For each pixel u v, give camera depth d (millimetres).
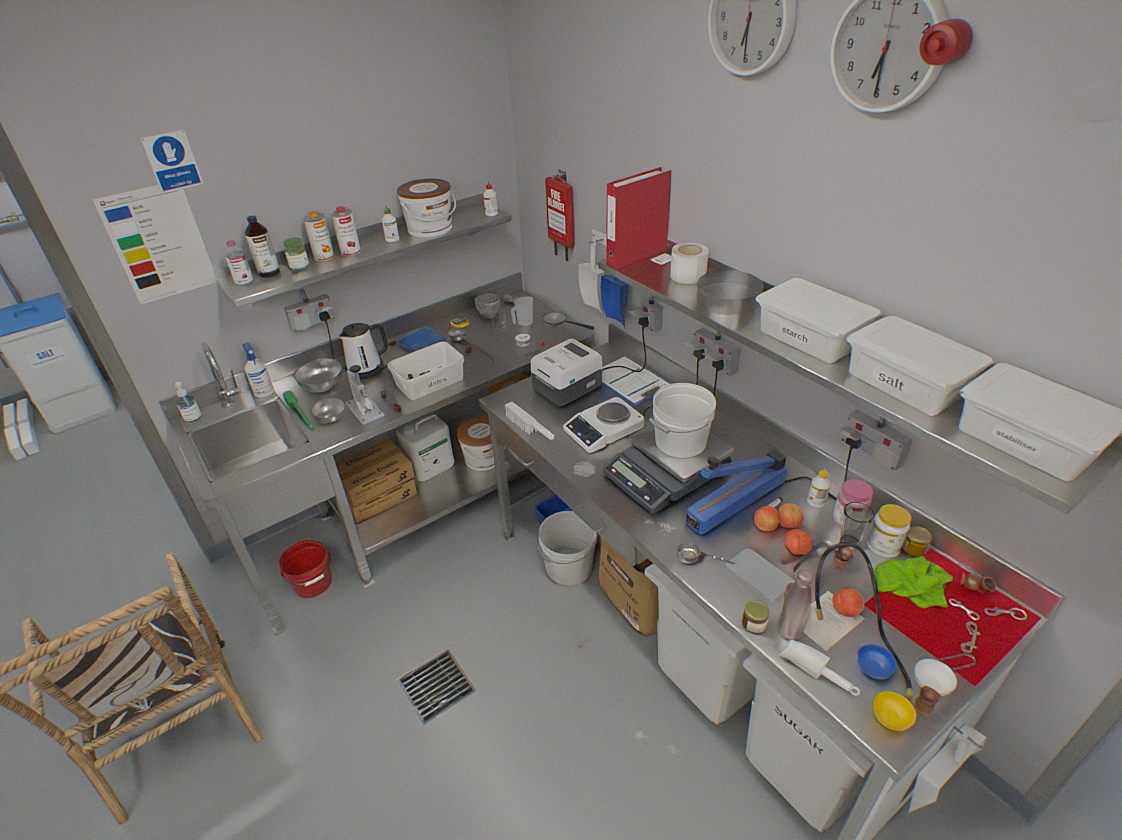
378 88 2851
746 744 2614
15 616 3273
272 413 3087
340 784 2573
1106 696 1942
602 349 3260
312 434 2850
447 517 3650
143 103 2410
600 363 2937
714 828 2389
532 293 3776
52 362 4213
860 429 2224
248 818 2493
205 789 2583
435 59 2932
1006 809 2390
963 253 1797
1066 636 1976
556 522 3318
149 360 2835
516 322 3506
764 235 2309
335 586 3319
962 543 2119
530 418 2761
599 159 2862
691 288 2456
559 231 3237
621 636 3018
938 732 1740
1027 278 1694
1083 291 1606
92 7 2211
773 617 2035
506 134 3300
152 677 2324
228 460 3071
